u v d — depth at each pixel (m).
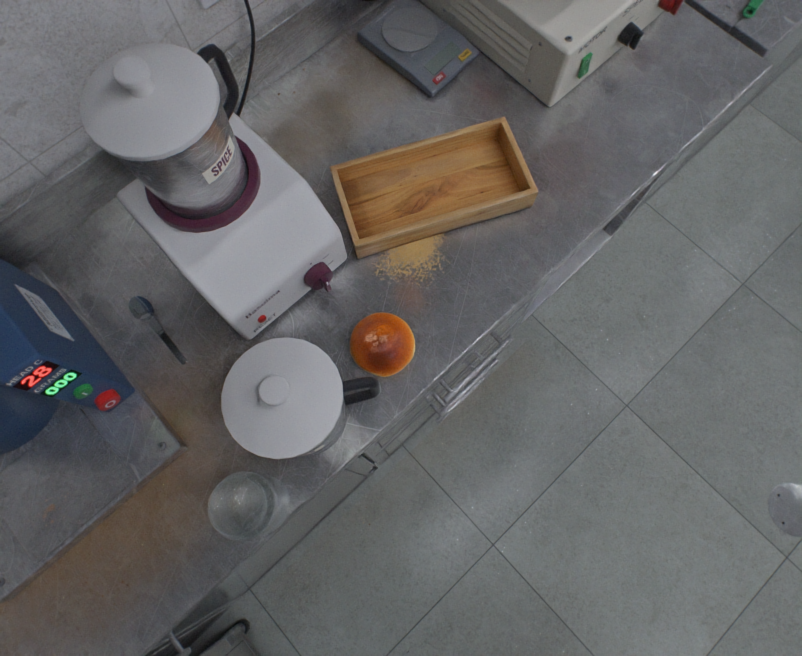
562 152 0.939
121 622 0.733
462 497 1.614
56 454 0.764
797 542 1.568
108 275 0.881
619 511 1.597
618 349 1.740
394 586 1.546
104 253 0.893
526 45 0.895
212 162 0.630
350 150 0.945
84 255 0.892
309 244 0.770
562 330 1.761
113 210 0.916
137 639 0.727
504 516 1.597
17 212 0.811
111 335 0.852
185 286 0.874
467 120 0.960
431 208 0.896
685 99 0.968
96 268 0.885
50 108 0.770
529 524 1.590
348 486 1.256
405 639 1.506
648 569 1.551
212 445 0.800
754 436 1.656
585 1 0.869
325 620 1.523
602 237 1.669
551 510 1.600
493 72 0.989
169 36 0.817
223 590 0.993
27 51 0.697
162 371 0.834
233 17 0.871
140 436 0.776
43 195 0.821
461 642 1.502
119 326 0.856
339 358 0.836
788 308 1.774
